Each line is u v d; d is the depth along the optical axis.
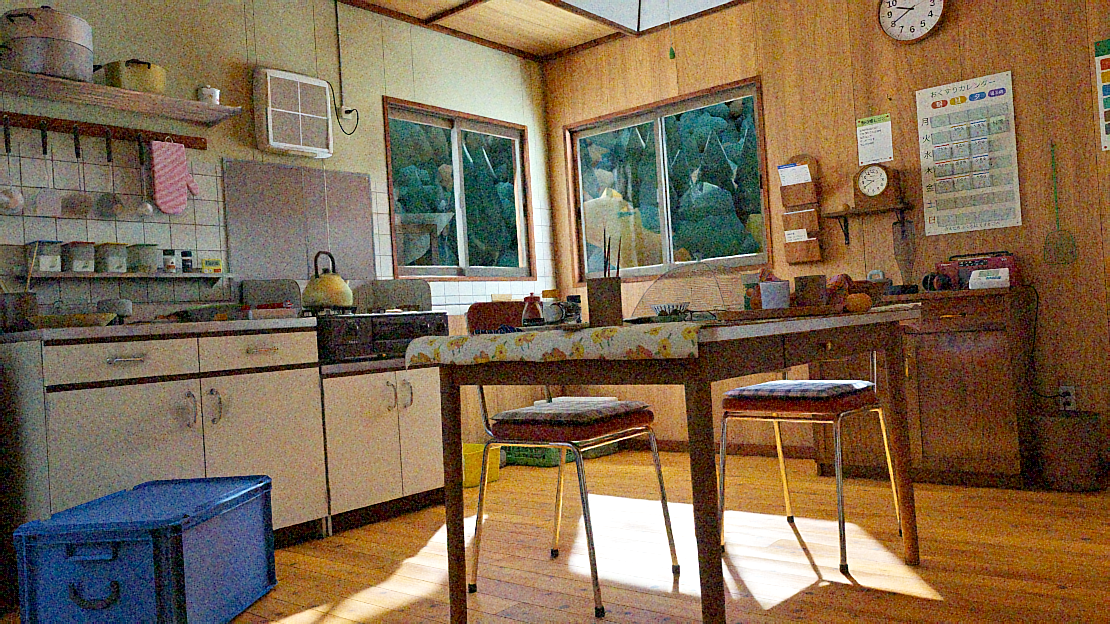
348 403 3.143
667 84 4.454
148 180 3.165
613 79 4.675
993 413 3.148
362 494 3.169
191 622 2.012
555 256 4.982
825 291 1.974
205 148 3.330
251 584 2.341
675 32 4.413
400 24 4.167
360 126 3.942
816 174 3.945
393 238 4.048
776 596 2.122
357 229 3.891
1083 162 3.271
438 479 3.464
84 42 2.775
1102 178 3.233
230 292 3.392
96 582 1.947
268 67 3.585
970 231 3.537
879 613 1.960
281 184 3.598
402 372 3.350
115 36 3.102
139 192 3.137
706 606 1.478
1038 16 3.352
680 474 3.838
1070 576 2.130
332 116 3.824
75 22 2.743
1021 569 2.209
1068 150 3.302
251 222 3.479
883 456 3.405
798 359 1.819
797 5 3.986
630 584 2.293
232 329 2.802
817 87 3.937
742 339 1.632
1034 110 3.372
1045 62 3.342
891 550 2.452
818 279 1.960
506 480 3.968
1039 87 3.358
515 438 2.235
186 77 3.303
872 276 3.803
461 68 4.478
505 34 4.546
